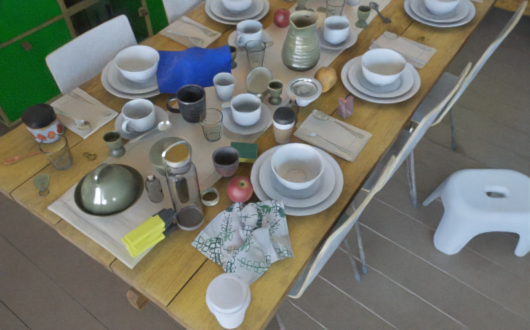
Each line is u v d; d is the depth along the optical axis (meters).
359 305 1.790
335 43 1.633
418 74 1.491
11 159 1.290
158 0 2.760
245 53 1.615
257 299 1.019
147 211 1.175
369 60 1.493
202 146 1.323
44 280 1.869
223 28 1.717
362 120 1.392
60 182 1.239
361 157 1.293
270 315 1.007
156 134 1.327
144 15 2.697
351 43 1.616
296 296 1.323
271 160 1.174
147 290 1.037
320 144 1.316
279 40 1.665
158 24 2.850
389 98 1.430
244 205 1.167
